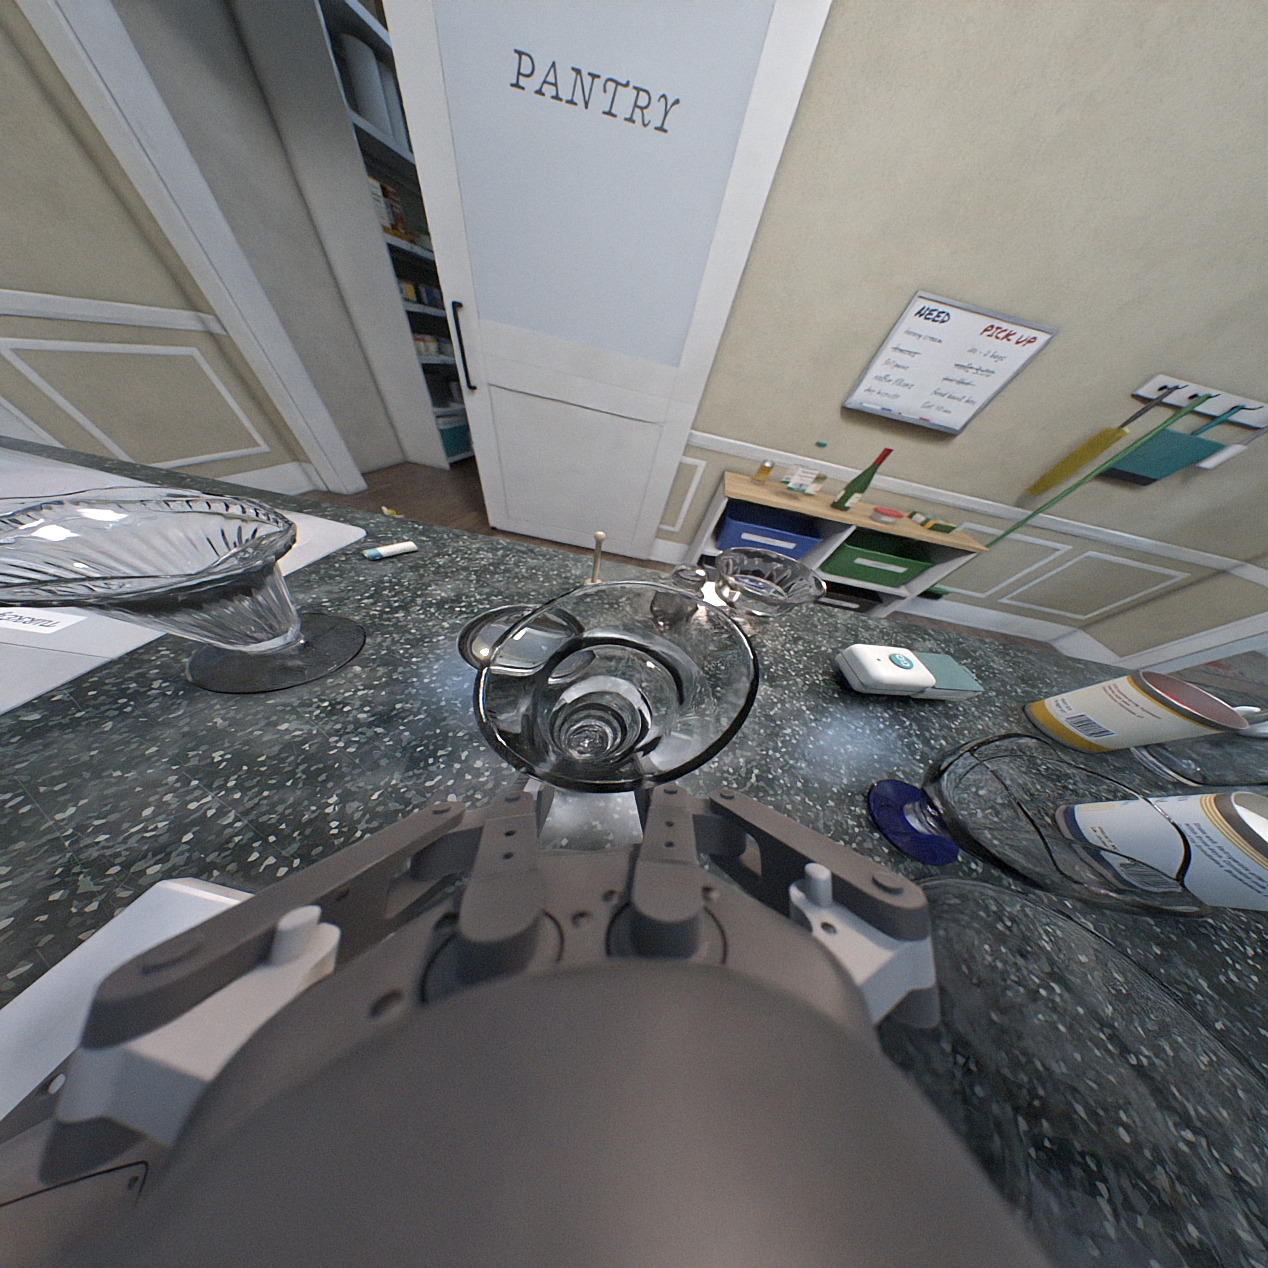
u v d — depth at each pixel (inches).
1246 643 64.19
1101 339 43.34
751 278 42.63
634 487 66.70
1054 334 43.11
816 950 2.04
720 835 3.92
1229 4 26.92
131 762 7.35
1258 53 28.27
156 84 43.48
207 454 59.85
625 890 2.53
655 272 41.73
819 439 57.31
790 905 2.77
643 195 36.95
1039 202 35.51
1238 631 64.20
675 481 66.95
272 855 6.64
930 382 48.82
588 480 66.66
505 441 62.08
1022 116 31.76
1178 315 40.85
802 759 10.82
